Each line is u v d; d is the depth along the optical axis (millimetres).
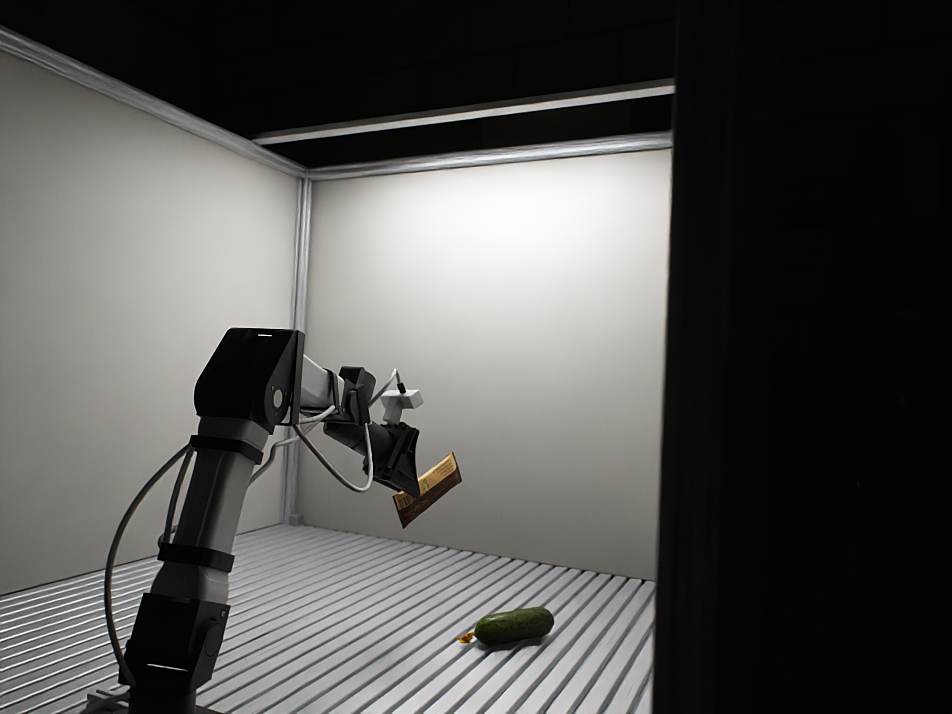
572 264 1606
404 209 1802
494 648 1102
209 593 715
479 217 1711
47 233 1278
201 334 1619
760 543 1049
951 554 1965
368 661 1017
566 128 2210
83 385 1353
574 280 1603
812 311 2154
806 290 2157
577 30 2528
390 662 1015
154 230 1492
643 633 1182
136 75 2683
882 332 2064
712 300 407
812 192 2164
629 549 1523
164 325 1523
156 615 706
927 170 1764
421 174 1785
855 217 2109
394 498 1171
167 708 673
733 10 409
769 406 1280
